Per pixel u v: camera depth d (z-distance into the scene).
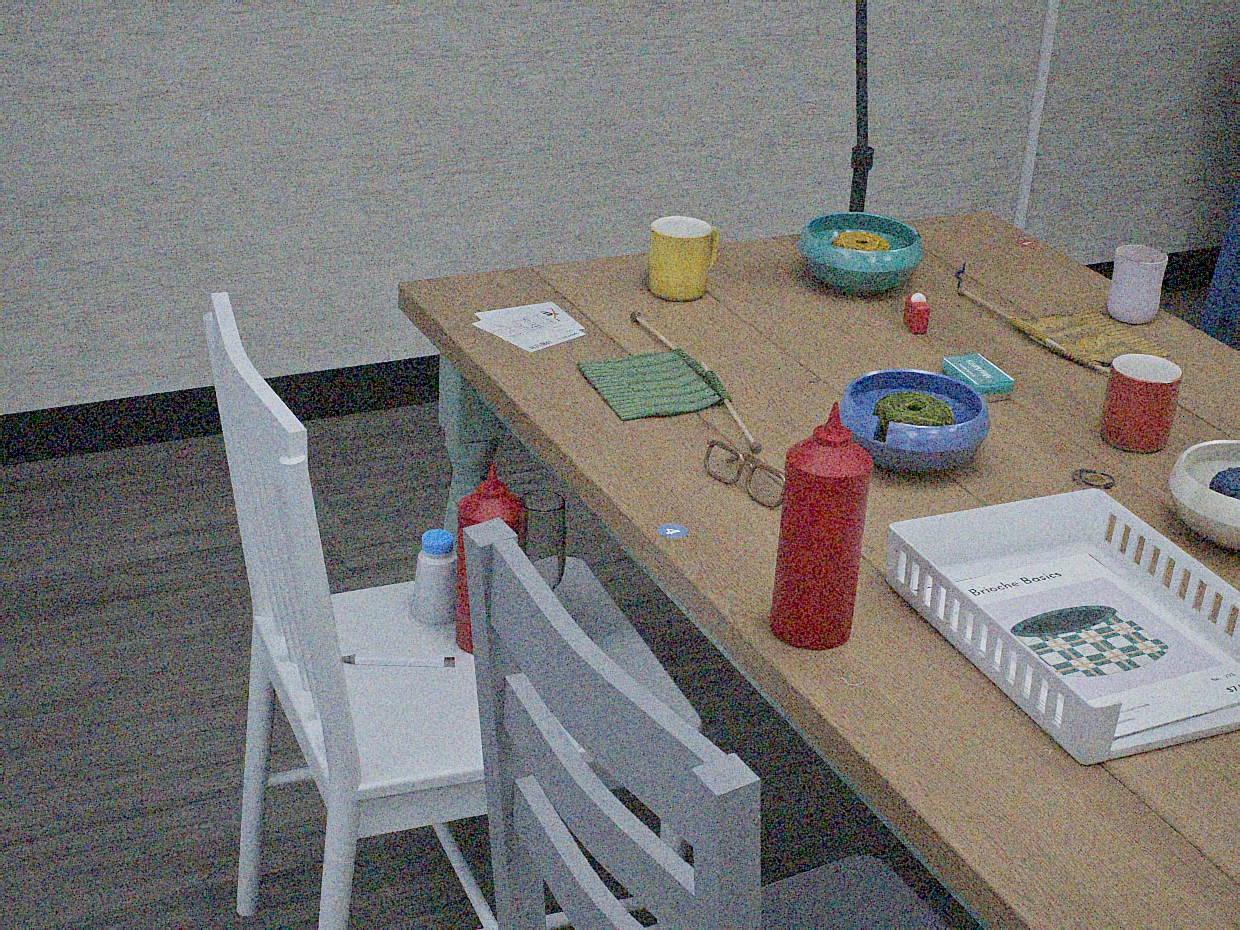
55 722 3.005
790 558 1.851
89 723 3.008
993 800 1.683
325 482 3.742
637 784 1.450
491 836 1.806
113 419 3.790
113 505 3.618
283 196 3.750
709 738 3.061
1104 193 4.643
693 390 2.380
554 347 2.484
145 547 3.489
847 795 2.949
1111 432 2.306
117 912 2.629
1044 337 2.557
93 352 3.718
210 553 3.483
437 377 4.063
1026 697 1.795
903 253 2.645
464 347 2.469
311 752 2.213
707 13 3.978
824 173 4.270
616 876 1.537
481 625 1.672
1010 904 1.563
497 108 3.866
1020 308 2.690
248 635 3.252
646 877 1.500
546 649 1.538
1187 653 1.897
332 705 2.085
